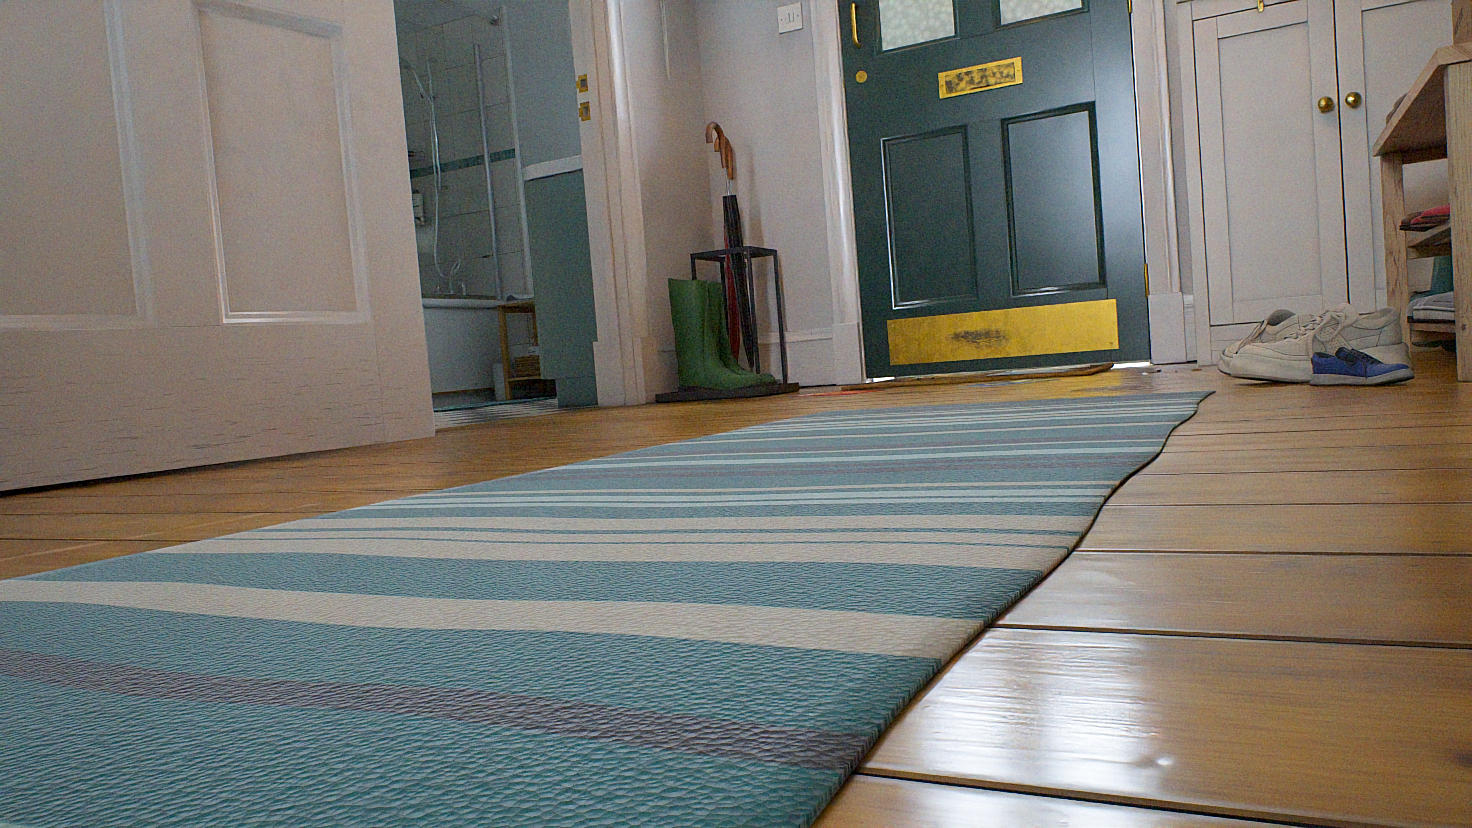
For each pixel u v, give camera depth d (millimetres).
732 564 545
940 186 3326
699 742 292
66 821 272
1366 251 2520
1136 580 455
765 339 3610
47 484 1537
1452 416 1012
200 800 279
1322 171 2548
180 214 1697
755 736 293
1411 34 2450
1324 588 416
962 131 3276
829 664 356
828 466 981
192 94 1718
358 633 457
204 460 1714
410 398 2021
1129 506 646
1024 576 463
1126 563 489
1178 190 2997
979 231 3265
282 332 1825
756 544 598
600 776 273
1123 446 948
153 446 1653
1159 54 2972
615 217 3161
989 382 2740
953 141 3295
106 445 1600
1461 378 1435
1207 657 343
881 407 1975
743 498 802
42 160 1559
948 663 359
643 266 3214
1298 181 2579
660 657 381
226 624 498
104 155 1625
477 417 3236
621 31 3165
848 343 3460
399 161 2019
